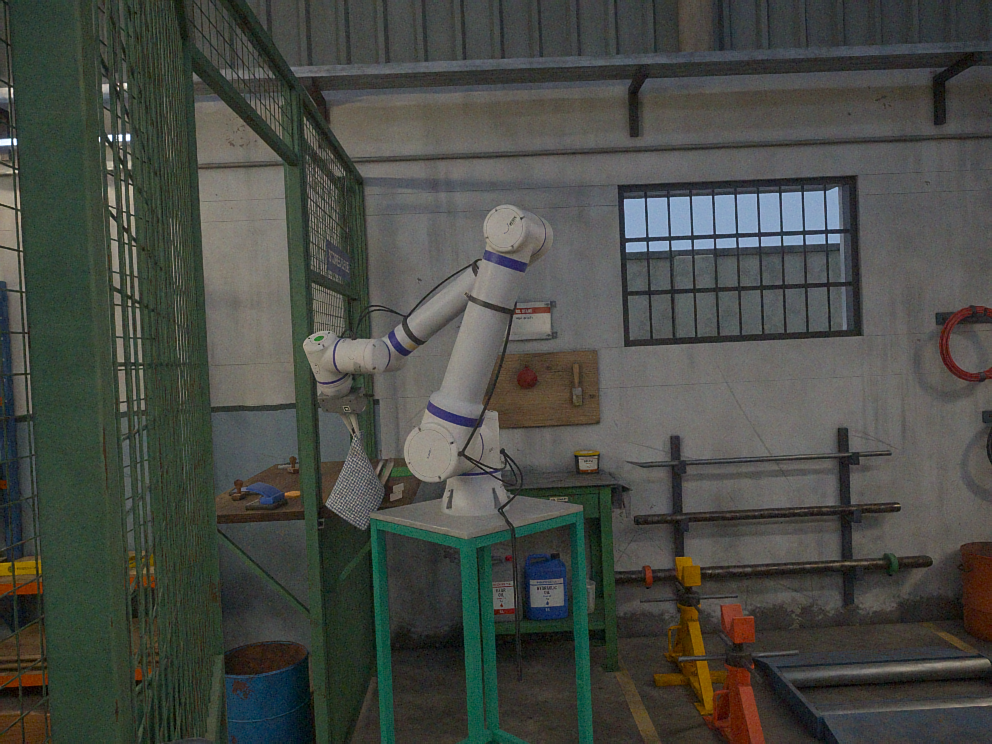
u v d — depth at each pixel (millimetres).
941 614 4041
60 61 366
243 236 3920
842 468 3981
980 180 3999
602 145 3951
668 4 4211
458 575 3980
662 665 3641
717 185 3999
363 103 3920
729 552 4009
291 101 2490
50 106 365
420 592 3977
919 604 4037
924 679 3313
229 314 3927
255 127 2074
